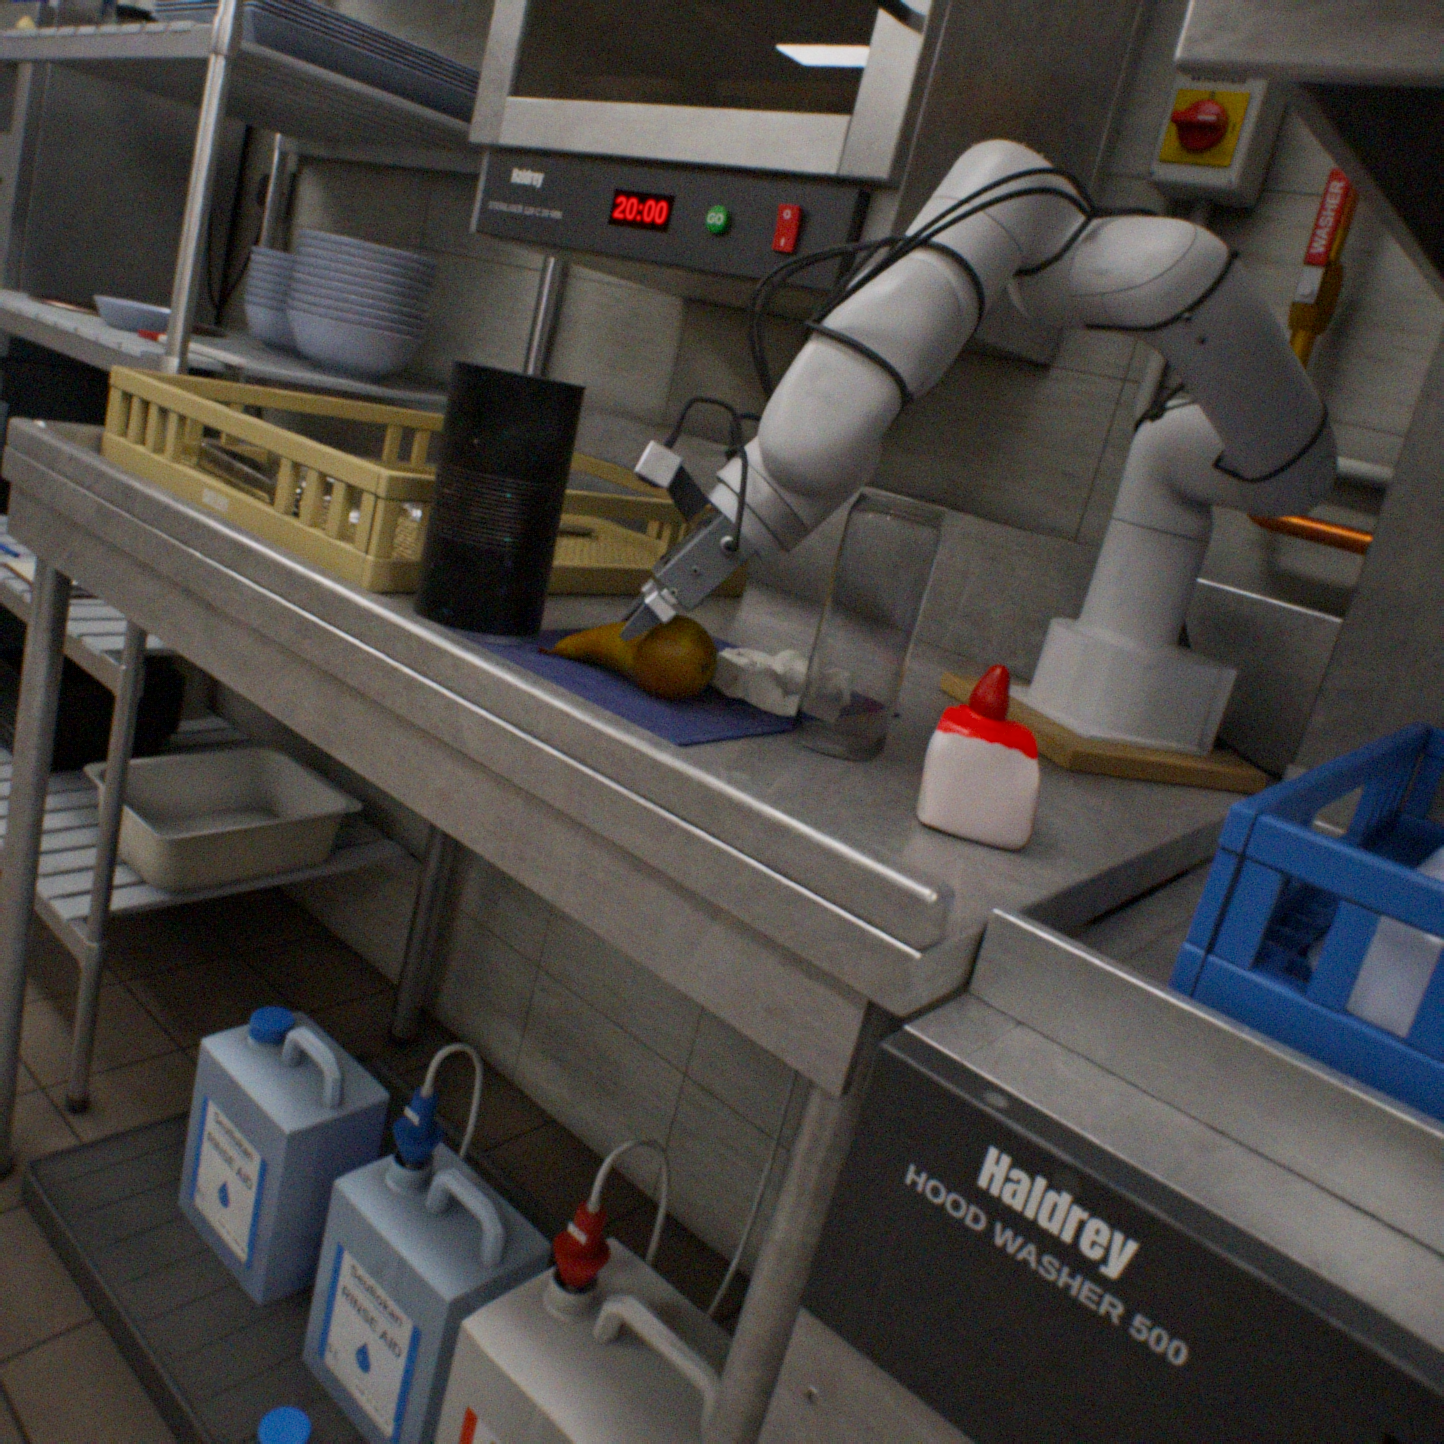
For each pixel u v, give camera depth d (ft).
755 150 3.401
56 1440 3.686
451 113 5.329
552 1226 4.937
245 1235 4.225
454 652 2.481
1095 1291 1.535
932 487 4.455
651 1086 5.409
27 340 6.859
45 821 5.814
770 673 2.910
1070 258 2.742
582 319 5.626
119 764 4.735
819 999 1.918
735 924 2.026
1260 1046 1.665
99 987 4.982
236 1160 4.250
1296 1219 1.530
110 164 6.885
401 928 6.591
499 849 2.414
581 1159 5.575
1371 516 3.523
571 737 2.258
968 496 4.362
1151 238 2.568
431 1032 6.279
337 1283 3.855
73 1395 3.827
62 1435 3.702
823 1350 1.827
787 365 4.871
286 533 3.386
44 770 4.260
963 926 1.926
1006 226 2.661
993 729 2.381
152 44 4.489
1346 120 1.883
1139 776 3.097
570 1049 5.744
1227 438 2.775
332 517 3.245
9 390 6.873
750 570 4.843
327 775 7.034
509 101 4.066
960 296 2.660
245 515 3.525
